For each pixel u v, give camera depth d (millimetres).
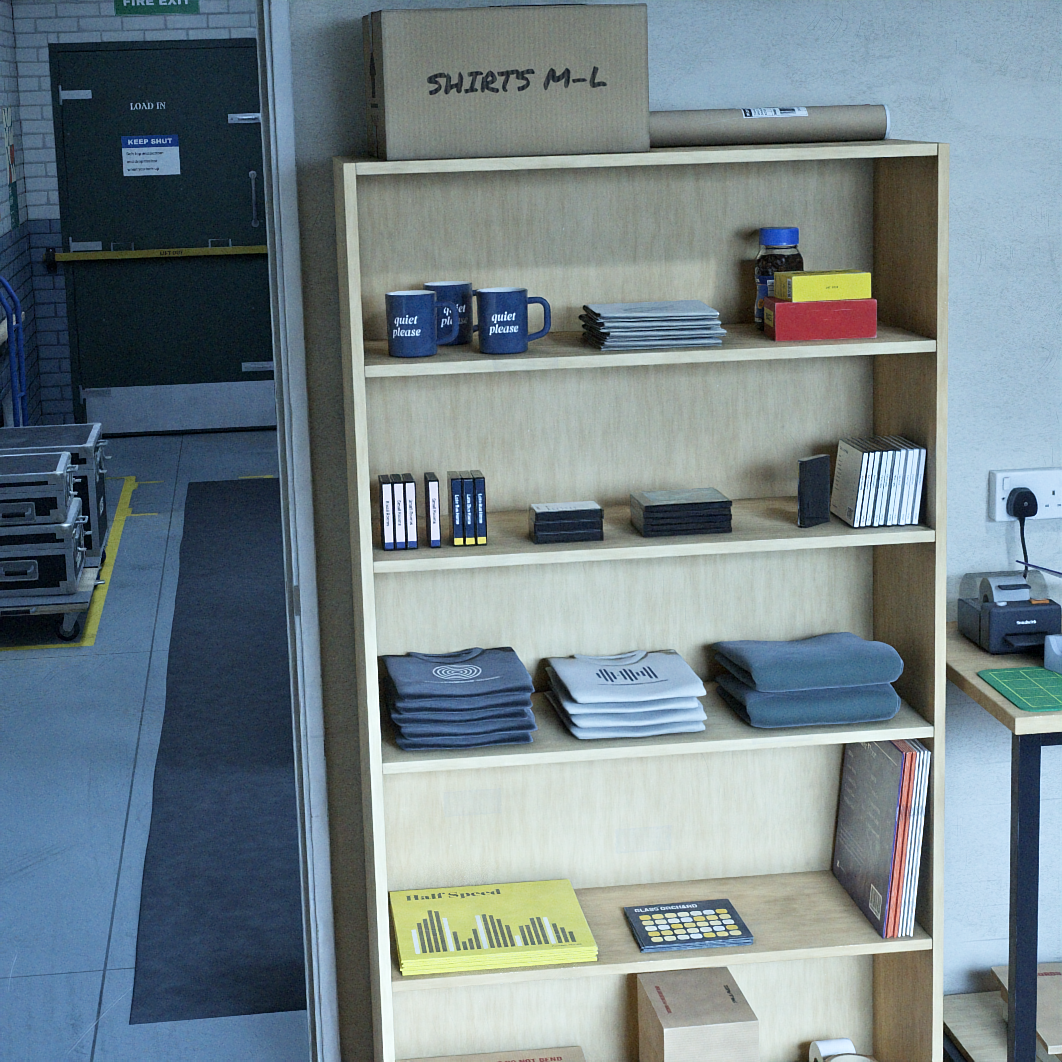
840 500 3604
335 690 3807
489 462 3740
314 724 3800
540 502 3765
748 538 3480
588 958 3577
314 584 3754
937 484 3482
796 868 3954
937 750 3567
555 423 3742
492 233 3667
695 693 3532
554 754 3486
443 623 3782
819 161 3717
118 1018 4542
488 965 3559
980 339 3842
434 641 3786
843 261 3755
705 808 3909
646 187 3687
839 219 3741
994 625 3652
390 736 3593
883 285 3710
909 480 3522
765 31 3691
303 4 3584
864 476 3511
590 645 3825
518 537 3538
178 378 12174
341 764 3834
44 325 12024
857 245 3753
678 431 3773
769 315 3535
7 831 5718
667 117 3537
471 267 3673
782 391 3784
